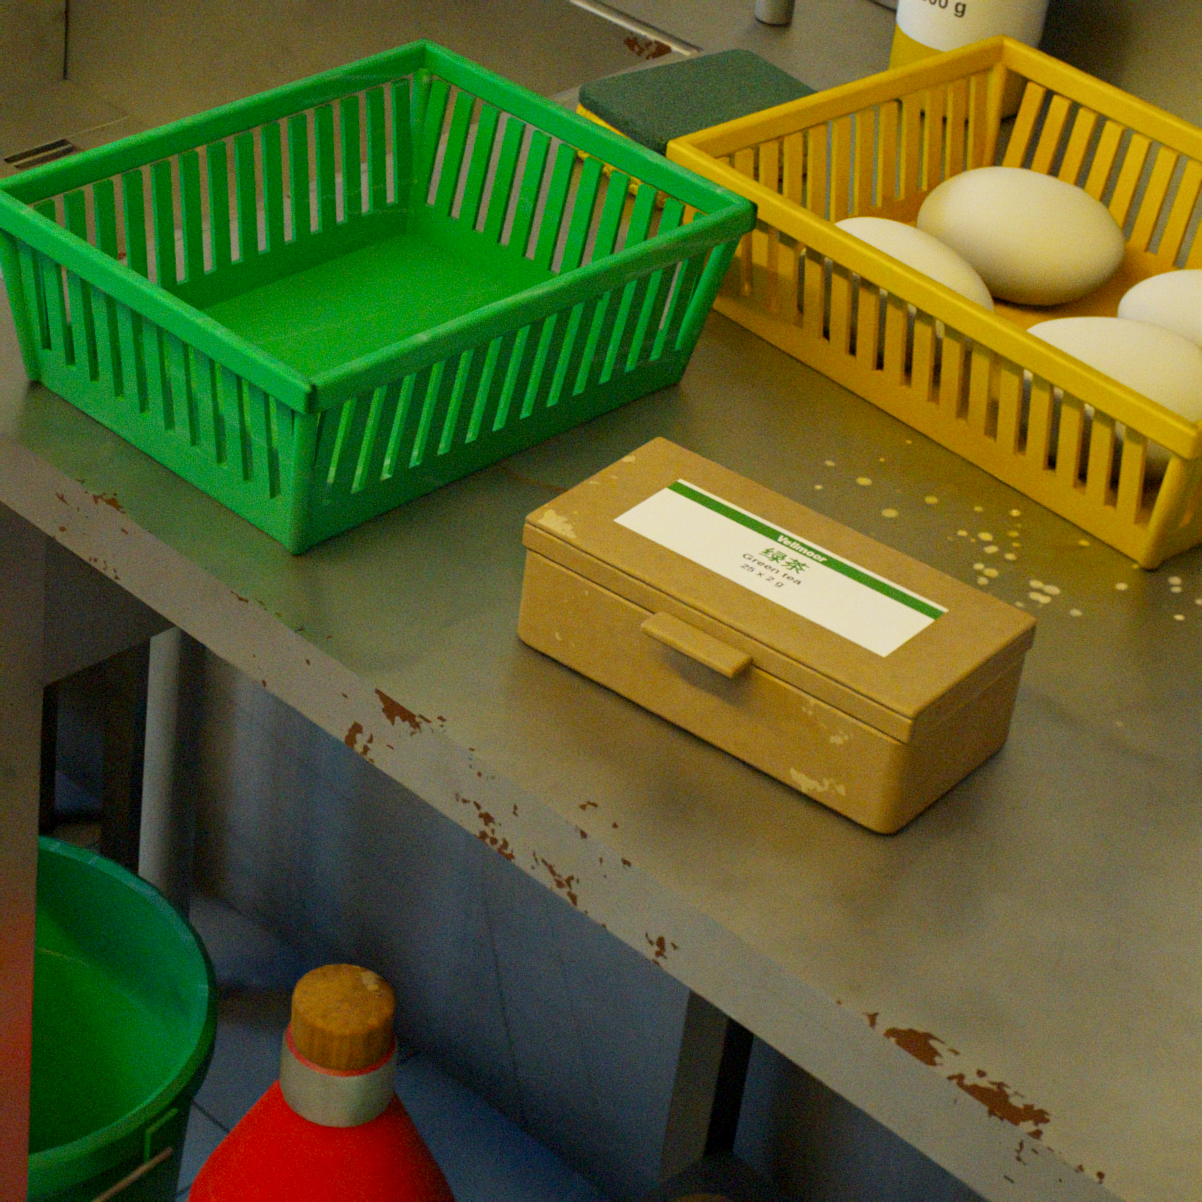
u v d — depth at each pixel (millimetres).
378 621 1097
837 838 1012
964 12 1432
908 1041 933
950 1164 930
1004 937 975
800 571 1048
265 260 1280
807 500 1180
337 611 1101
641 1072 1993
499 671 1077
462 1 1612
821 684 1005
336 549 1133
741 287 1277
